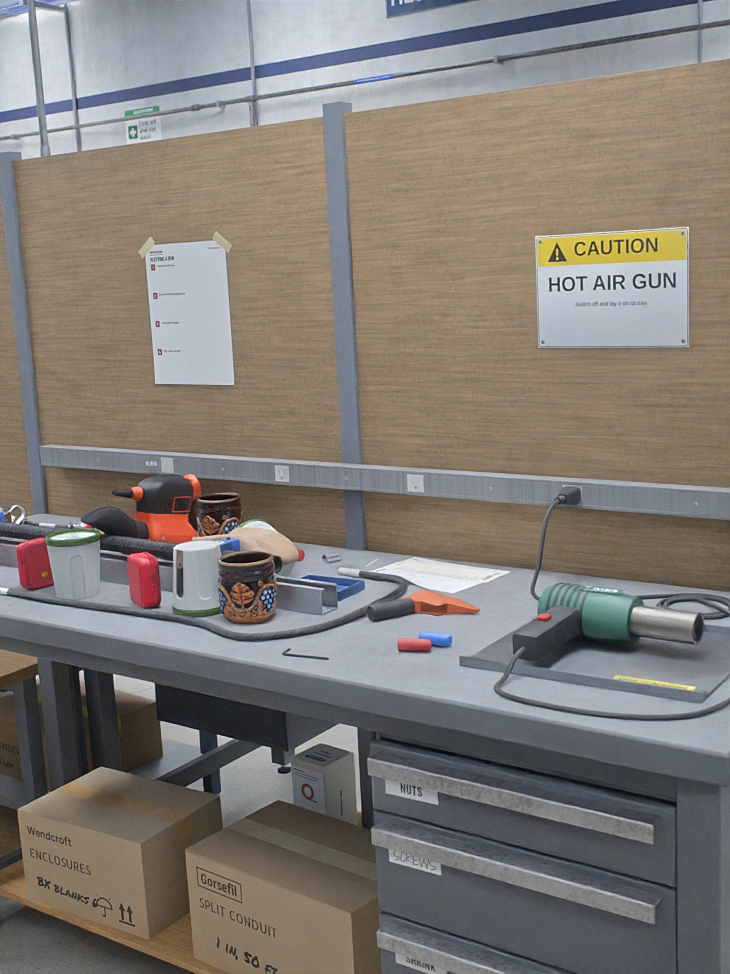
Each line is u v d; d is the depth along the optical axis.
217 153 2.310
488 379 2.054
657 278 1.850
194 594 1.866
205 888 2.224
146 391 2.533
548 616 1.577
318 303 2.234
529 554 2.068
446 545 2.163
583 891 1.408
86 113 6.338
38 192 2.618
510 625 1.747
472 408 2.082
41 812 2.475
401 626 1.770
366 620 1.809
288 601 1.879
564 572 2.034
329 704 1.634
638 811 1.375
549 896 1.468
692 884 1.349
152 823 2.399
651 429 1.900
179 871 2.416
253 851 2.219
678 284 1.832
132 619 1.879
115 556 2.151
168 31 5.919
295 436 2.321
